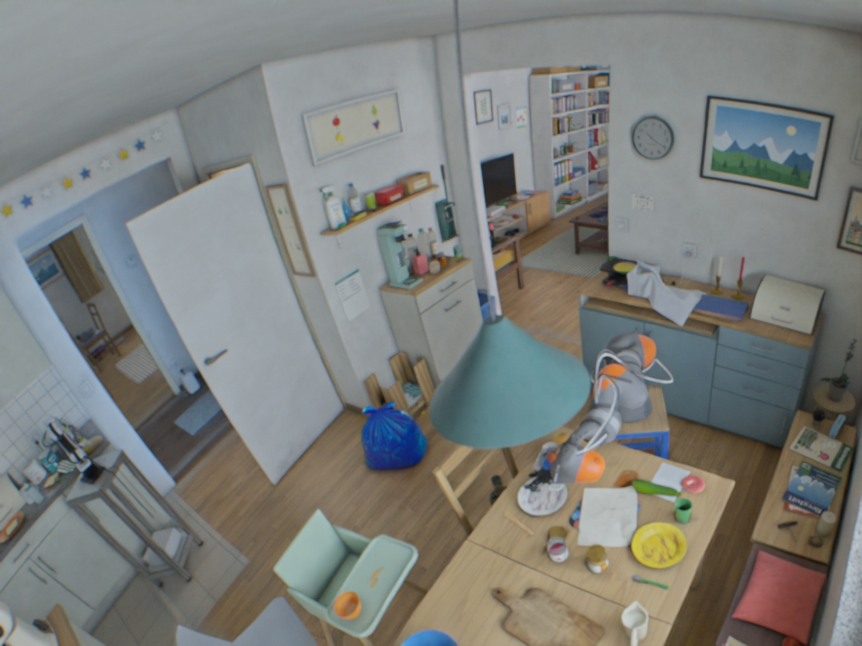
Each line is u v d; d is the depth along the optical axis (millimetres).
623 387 1891
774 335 2641
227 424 2953
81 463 1314
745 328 2664
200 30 460
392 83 2029
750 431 3201
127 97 663
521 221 5373
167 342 2874
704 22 1832
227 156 1694
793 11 1408
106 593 1686
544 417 956
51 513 1272
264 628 1588
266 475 2670
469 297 3195
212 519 2357
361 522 2545
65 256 2594
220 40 604
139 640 1697
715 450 3226
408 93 2179
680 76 2089
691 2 1451
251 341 2158
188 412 2994
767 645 1892
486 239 3337
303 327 2552
